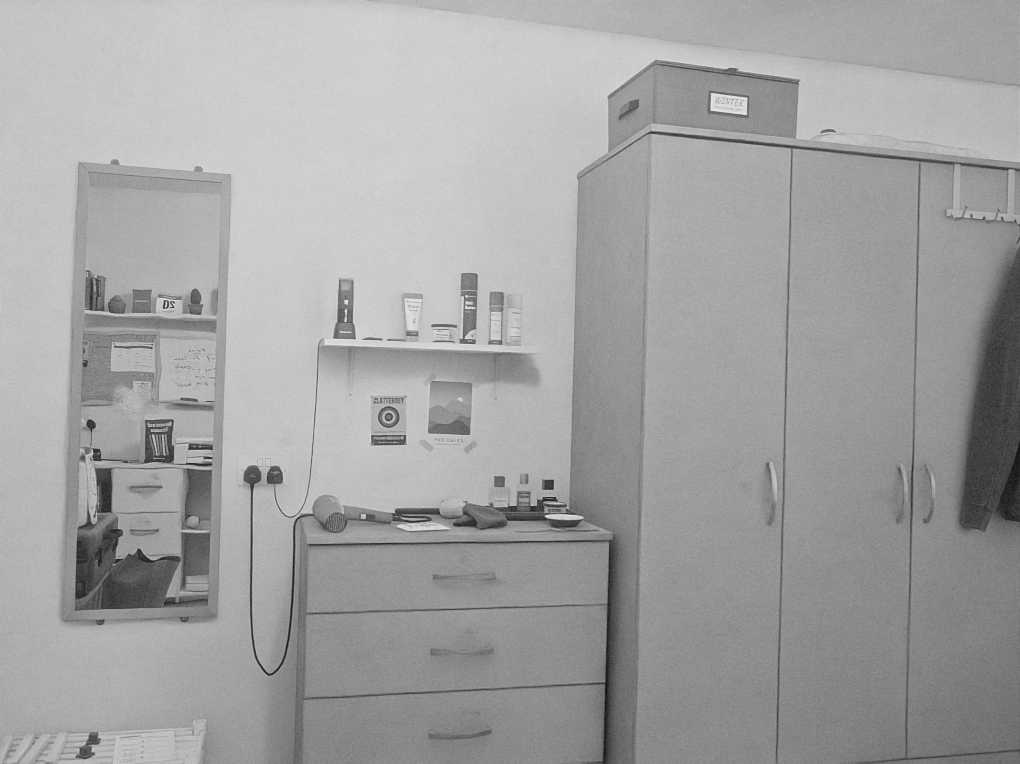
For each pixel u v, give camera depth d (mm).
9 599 2543
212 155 2678
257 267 2708
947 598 2596
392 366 2804
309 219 2745
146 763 2359
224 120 2686
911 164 2571
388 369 2801
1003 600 2642
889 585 2550
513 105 2900
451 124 2851
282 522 2723
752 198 2451
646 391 2375
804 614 2485
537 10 2824
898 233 2561
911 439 2569
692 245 2408
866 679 2531
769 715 2459
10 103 2548
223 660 2681
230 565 2687
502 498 2783
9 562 2544
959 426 2608
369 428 2787
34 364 2561
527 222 2910
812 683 2491
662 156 2388
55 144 2575
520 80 2906
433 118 2837
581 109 2955
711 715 2417
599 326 2703
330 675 2315
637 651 2368
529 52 2913
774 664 2463
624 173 2548
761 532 2455
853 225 2526
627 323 2495
